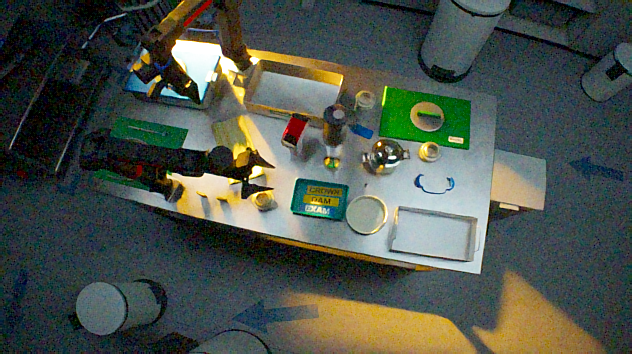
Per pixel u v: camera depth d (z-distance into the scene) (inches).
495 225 80.71
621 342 70.38
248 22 99.44
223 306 75.35
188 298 75.81
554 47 97.35
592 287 75.22
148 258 78.57
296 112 48.10
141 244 79.59
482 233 46.10
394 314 74.72
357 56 95.37
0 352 69.72
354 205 47.21
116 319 58.37
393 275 77.46
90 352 71.11
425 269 63.01
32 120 84.15
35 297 74.79
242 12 100.73
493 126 51.06
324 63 54.44
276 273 77.75
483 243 45.67
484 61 95.17
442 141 49.55
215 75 49.51
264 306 75.43
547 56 96.19
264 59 50.90
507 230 80.27
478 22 71.20
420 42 96.99
